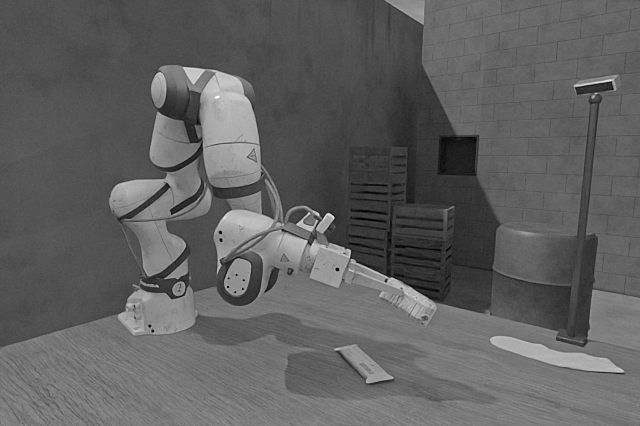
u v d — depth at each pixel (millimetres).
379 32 5245
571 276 2345
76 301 2705
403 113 5946
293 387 793
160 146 924
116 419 686
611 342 2988
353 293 1368
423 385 809
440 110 5153
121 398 746
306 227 784
